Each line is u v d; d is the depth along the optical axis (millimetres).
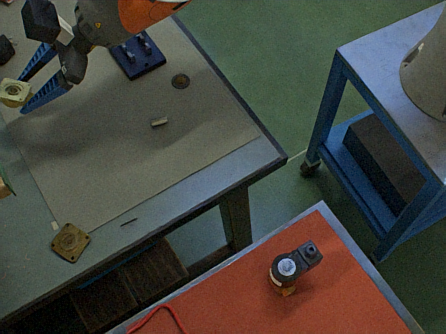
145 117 1017
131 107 1027
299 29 2151
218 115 1020
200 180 961
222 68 2060
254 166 974
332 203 1811
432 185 1185
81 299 1417
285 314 853
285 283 804
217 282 877
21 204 938
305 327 844
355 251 903
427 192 1216
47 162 974
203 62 1078
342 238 913
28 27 801
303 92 2013
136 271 1453
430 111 1210
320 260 824
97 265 892
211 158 979
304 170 1813
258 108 1980
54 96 895
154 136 999
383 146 1544
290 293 867
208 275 884
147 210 935
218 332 840
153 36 1106
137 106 1028
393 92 1249
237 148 989
